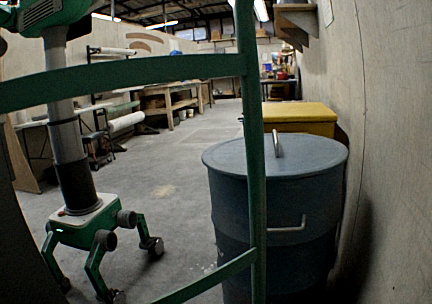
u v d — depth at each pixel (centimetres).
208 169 68.3
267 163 61.3
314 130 93.8
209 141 371.0
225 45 995.9
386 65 47.3
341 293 82.6
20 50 216.1
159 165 284.6
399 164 44.6
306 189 54.8
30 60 234.5
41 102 17.5
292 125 95.2
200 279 31.6
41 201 202.9
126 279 111.0
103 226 101.9
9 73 206.1
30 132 245.1
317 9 123.6
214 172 64.0
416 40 31.1
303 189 54.8
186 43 743.7
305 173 52.6
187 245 139.5
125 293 101.0
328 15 97.5
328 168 54.0
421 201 33.8
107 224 104.8
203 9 895.2
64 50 87.2
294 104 125.0
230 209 62.2
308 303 68.1
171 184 229.4
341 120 102.1
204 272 116.0
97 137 285.6
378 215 55.9
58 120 89.5
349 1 63.8
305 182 54.3
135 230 157.1
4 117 54.7
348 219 87.7
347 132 92.3
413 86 35.8
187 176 245.5
